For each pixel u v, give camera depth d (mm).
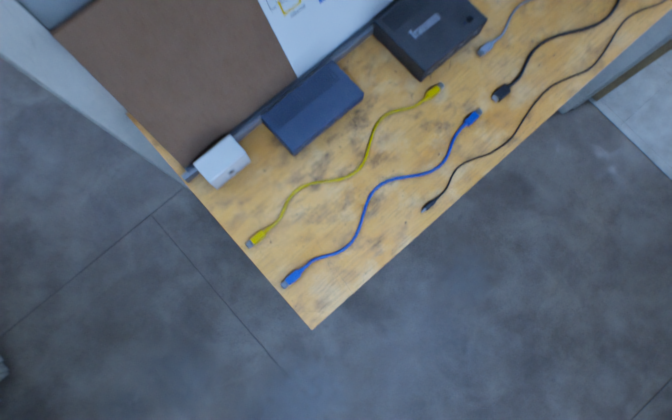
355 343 1688
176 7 699
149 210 1753
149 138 909
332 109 887
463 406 1658
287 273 872
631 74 1623
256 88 872
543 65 950
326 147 913
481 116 929
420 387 1666
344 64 942
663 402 1673
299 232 884
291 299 864
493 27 962
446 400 1661
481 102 934
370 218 891
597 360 1693
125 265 1718
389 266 1735
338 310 1706
